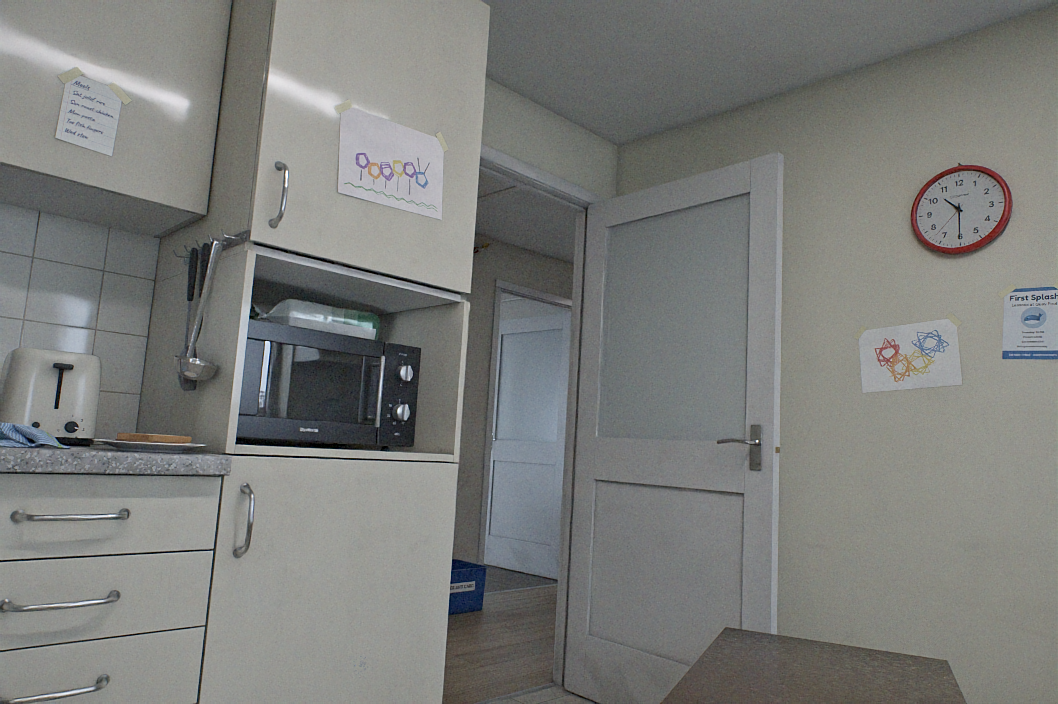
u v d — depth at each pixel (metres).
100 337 1.811
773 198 2.507
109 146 1.551
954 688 1.745
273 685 1.491
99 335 1.810
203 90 1.699
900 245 2.395
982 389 2.173
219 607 1.423
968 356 2.211
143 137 1.601
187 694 1.373
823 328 2.543
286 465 1.534
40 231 1.733
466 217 1.918
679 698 1.556
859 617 2.335
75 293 1.778
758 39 2.435
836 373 2.490
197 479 1.405
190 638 1.382
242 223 1.539
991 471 2.129
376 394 1.768
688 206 2.772
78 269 1.785
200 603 1.398
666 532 2.671
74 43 1.516
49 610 1.226
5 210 1.686
